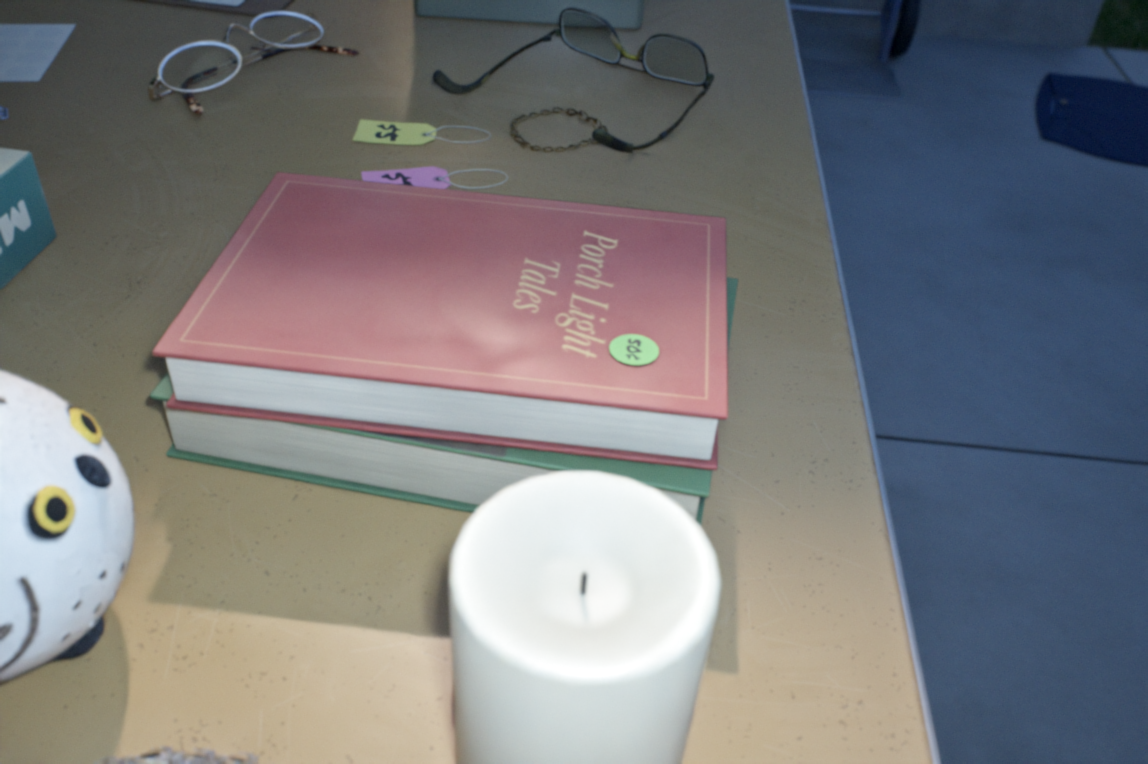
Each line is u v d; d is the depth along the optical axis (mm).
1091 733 1197
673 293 425
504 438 390
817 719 346
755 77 755
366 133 652
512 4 801
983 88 2629
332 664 352
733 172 640
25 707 333
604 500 285
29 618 302
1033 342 1788
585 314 411
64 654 337
